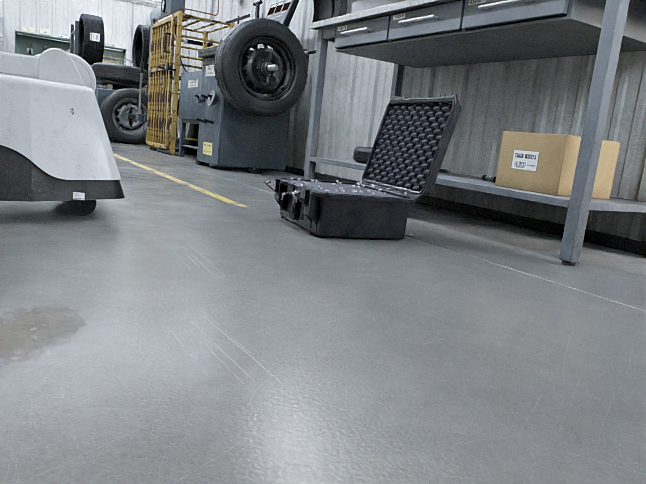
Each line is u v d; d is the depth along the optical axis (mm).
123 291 1008
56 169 1534
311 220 1803
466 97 2922
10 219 1533
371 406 670
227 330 870
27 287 973
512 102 2661
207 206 2180
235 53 3607
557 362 884
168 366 719
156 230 1598
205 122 4186
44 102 1512
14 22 10147
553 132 2471
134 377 679
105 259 1217
